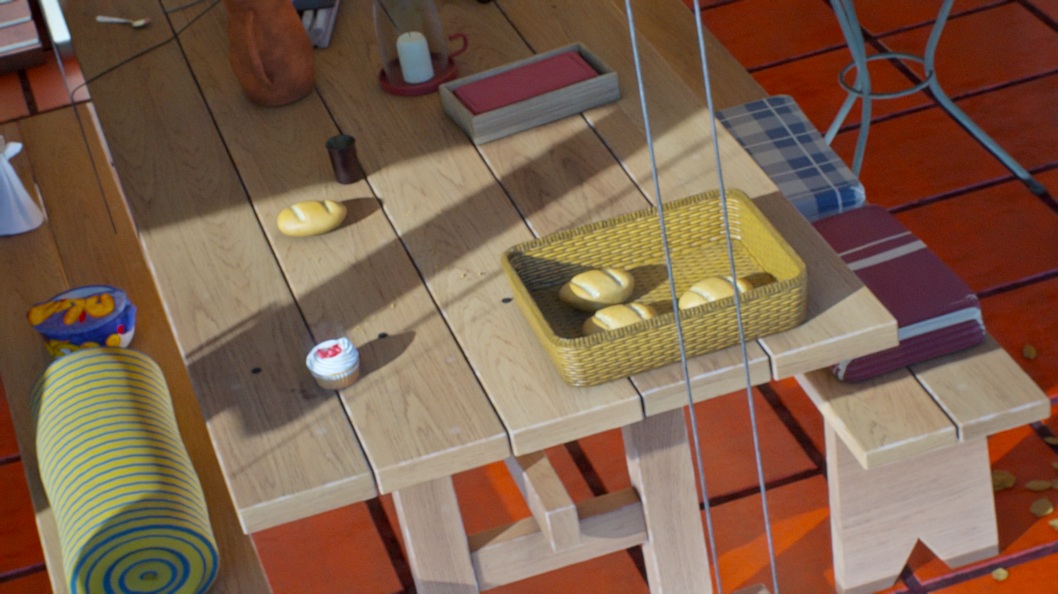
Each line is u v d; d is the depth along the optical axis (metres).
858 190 3.698
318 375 2.991
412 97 3.668
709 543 3.783
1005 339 4.142
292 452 2.897
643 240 3.124
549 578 3.768
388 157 3.512
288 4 3.643
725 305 2.894
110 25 4.073
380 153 3.527
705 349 2.934
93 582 3.081
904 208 4.572
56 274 3.966
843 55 5.145
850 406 3.310
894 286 3.421
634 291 3.079
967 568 3.637
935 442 3.238
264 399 3.007
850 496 3.497
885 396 3.317
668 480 3.334
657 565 3.416
